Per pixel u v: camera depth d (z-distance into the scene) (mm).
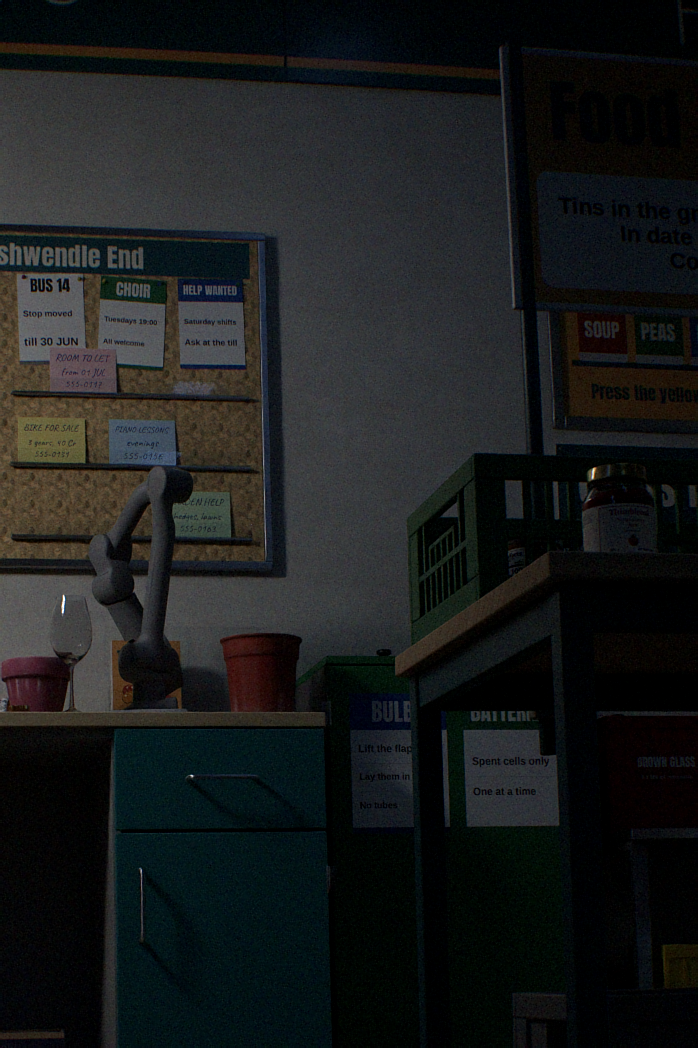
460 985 3679
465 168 4308
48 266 4106
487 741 3754
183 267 4152
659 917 4134
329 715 3708
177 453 4093
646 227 2441
